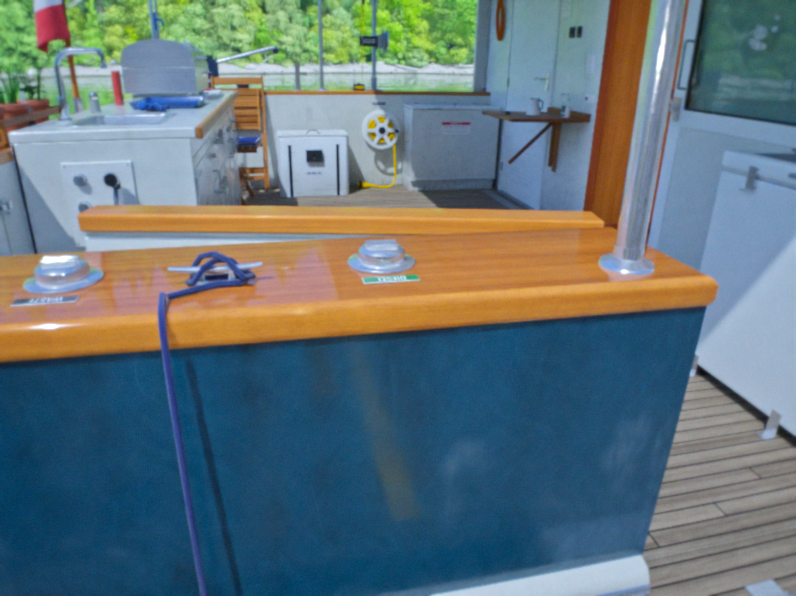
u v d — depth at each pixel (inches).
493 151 201.25
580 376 29.75
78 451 25.35
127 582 28.78
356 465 28.89
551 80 160.61
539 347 28.47
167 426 25.81
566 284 27.52
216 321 23.91
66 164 68.86
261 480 28.03
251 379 25.79
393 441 28.80
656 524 56.93
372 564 31.83
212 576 29.77
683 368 31.13
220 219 38.70
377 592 32.80
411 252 31.69
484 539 32.94
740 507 59.03
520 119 139.05
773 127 87.03
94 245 39.90
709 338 81.04
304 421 27.24
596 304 27.64
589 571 35.67
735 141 95.27
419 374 27.58
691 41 102.52
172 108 96.35
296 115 196.24
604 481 33.22
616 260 29.60
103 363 24.02
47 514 26.26
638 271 28.92
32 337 22.48
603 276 28.65
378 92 199.04
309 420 27.27
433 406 28.48
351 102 198.43
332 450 28.23
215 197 97.49
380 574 32.27
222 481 27.58
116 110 94.76
